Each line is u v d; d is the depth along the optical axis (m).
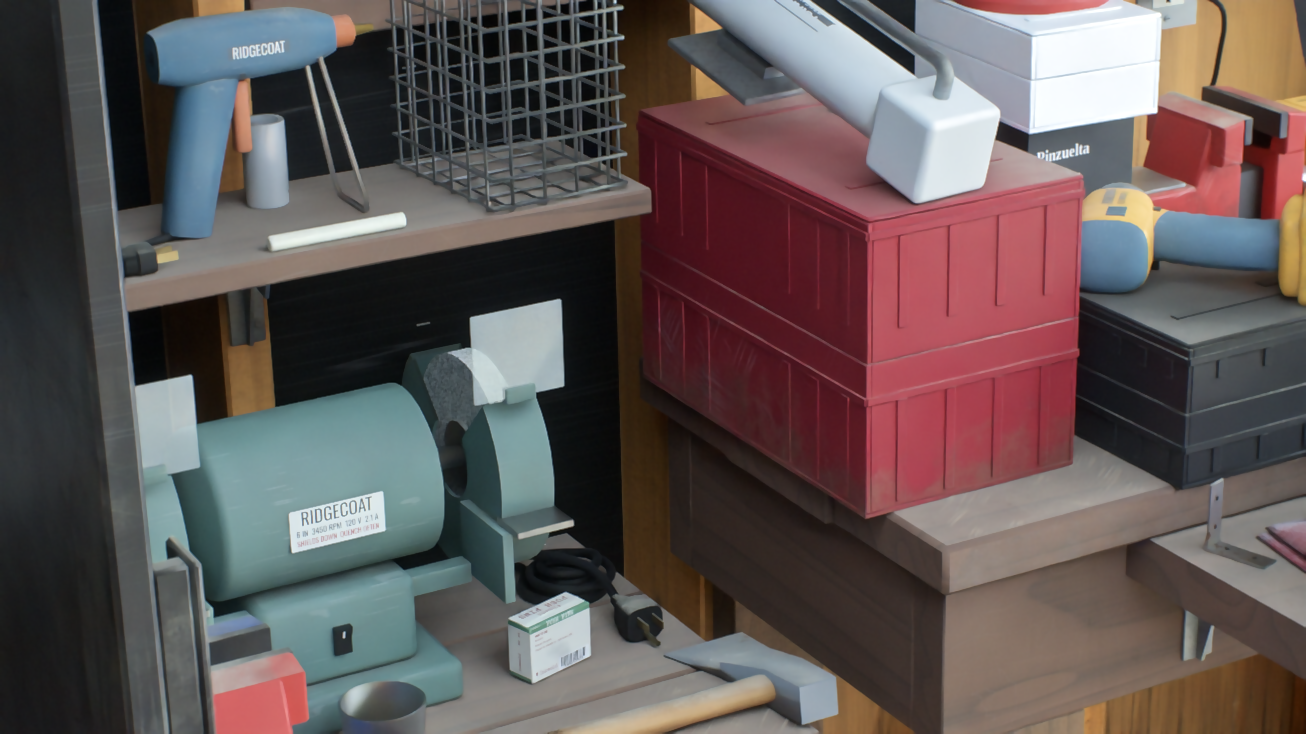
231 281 1.804
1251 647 1.836
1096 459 1.954
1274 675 2.880
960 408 1.876
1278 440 1.933
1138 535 1.902
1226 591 1.848
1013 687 1.929
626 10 2.200
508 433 1.875
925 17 2.168
